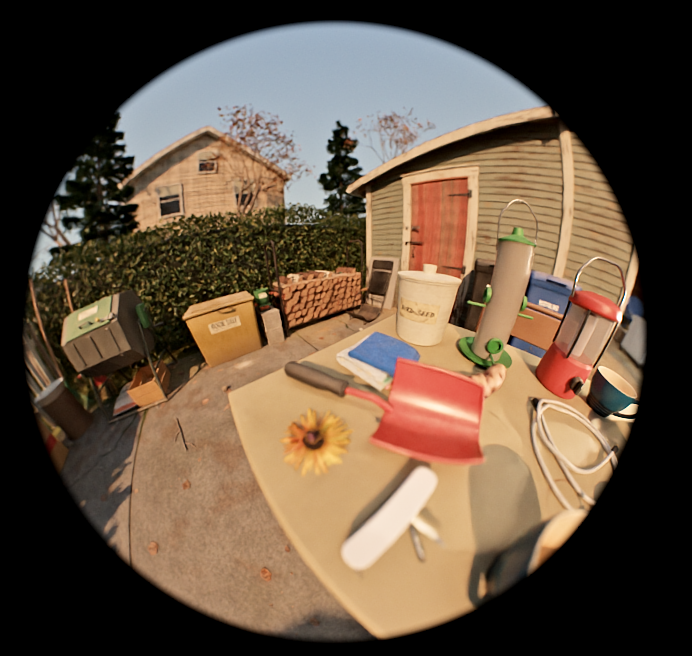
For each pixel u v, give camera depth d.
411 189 1.705
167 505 0.330
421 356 0.313
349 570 0.053
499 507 0.066
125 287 0.912
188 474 0.515
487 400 0.190
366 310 2.370
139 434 0.609
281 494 0.115
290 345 1.728
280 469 0.139
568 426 0.092
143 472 0.413
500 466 0.102
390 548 0.067
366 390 0.244
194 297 1.503
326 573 0.052
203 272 1.503
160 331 1.357
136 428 0.638
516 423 0.140
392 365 0.243
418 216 1.819
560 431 0.094
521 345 0.981
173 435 0.695
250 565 0.228
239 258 1.732
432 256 1.904
